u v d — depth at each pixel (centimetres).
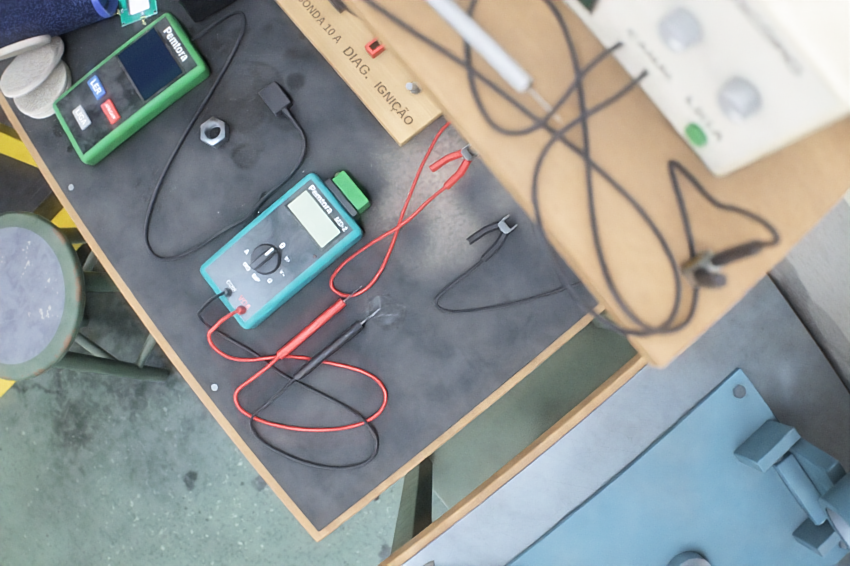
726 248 32.6
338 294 74.2
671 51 29.6
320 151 75.1
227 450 161.3
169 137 75.2
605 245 35.5
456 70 35.9
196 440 161.4
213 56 75.6
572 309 74.4
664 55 30.4
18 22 68.9
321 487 73.8
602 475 73.7
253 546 160.4
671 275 35.5
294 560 160.3
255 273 71.0
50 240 103.0
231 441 161.4
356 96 75.3
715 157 33.1
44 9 68.7
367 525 160.6
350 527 160.6
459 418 74.0
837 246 58.6
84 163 75.2
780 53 22.9
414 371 74.2
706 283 31.0
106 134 72.2
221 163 75.1
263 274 70.7
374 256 74.7
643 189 35.7
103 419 161.6
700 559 69.8
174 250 74.7
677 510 72.4
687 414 73.2
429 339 74.3
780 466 67.6
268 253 69.2
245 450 74.3
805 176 35.7
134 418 161.6
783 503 72.3
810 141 35.7
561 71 35.9
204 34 75.7
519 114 35.8
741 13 23.2
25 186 138.5
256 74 75.5
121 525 160.6
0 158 138.8
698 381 74.1
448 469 141.2
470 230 74.7
